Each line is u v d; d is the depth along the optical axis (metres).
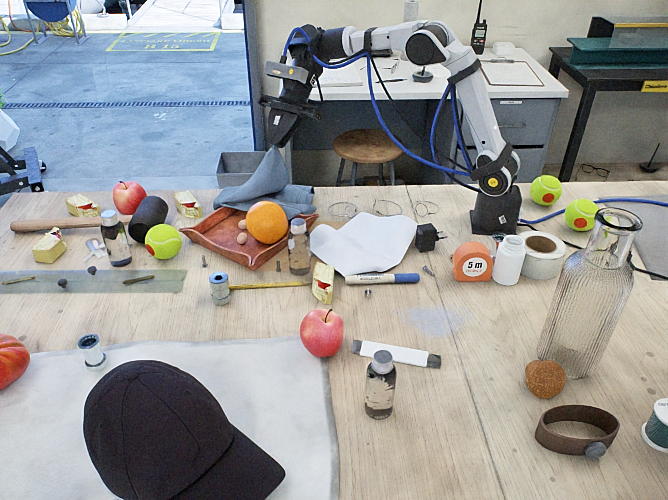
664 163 2.973
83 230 1.126
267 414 0.767
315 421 0.757
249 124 3.736
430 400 0.790
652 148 3.032
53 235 1.061
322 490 0.675
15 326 0.902
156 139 3.532
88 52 4.974
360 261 1.011
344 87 2.197
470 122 1.035
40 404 0.776
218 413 0.674
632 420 0.766
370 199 1.236
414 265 1.044
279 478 0.657
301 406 0.777
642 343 0.885
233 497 0.619
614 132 2.960
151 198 1.117
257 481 0.640
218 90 4.240
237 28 5.619
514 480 0.691
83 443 0.727
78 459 0.708
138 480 0.619
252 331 0.898
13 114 3.831
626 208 1.210
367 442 0.733
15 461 0.705
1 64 4.683
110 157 3.324
